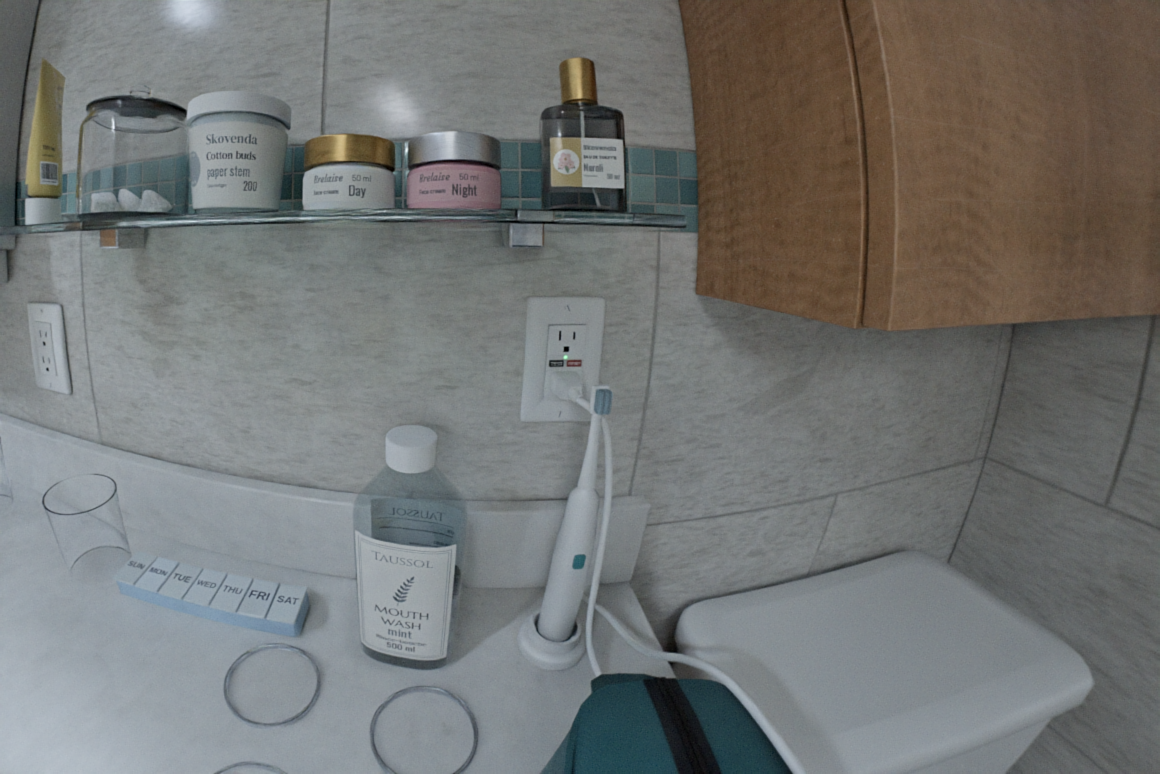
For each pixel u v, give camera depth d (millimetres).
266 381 370
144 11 363
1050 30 90
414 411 354
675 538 330
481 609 307
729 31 233
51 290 401
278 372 367
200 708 192
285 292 361
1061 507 166
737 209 252
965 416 266
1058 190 98
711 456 321
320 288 357
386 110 339
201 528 368
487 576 332
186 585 290
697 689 116
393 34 334
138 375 390
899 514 287
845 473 298
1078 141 92
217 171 252
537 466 344
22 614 226
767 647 233
